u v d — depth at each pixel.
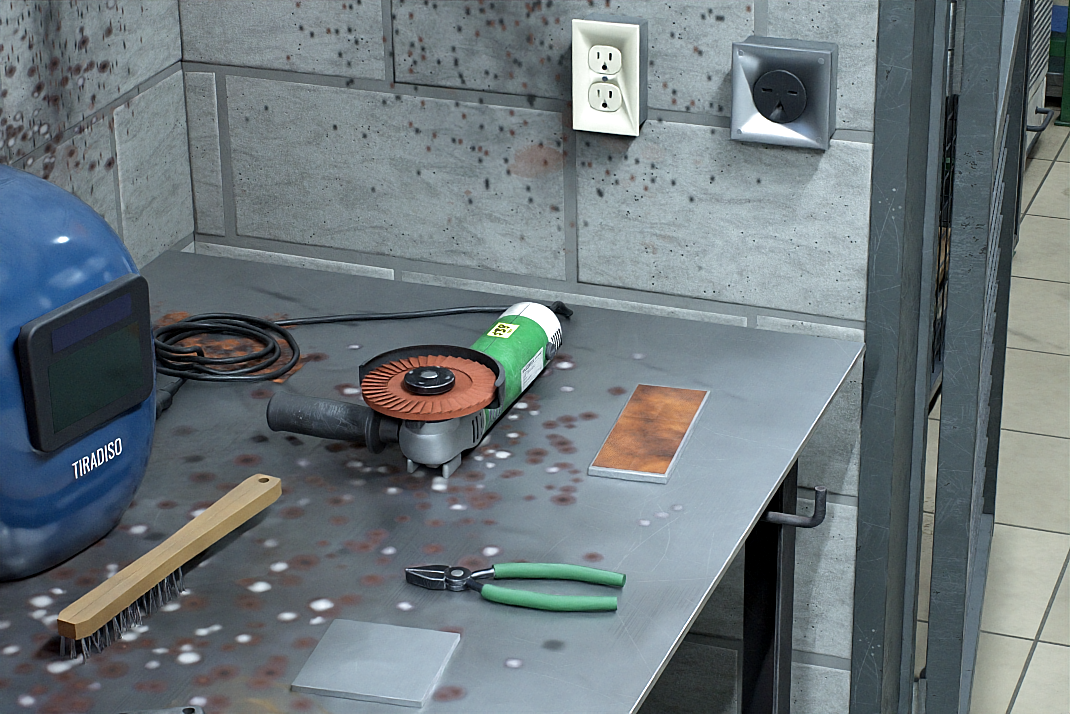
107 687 1.896
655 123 2.607
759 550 2.518
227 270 2.639
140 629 1.971
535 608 1.994
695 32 2.553
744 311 2.656
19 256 1.963
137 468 2.087
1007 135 3.608
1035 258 4.901
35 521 1.998
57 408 1.965
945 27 2.548
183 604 2.006
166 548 2.016
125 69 2.666
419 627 1.970
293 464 2.229
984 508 3.848
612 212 2.663
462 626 1.971
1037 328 4.597
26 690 1.894
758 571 2.528
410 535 2.107
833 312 2.618
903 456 2.704
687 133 2.598
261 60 2.742
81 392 1.985
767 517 2.210
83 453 2.015
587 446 2.254
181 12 2.754
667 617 1.979
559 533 2.107
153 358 2.089
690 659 2.846
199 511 2.149
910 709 2.881
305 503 2.162
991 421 3.789
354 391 2.364
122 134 2.679
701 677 2.850
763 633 2.554
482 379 2.186
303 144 2.765
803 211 2.586
